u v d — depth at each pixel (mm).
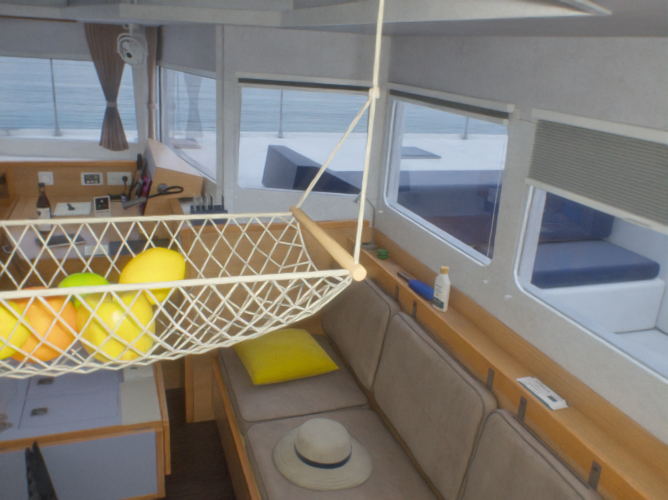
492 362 1797
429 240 2425
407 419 2111
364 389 2621
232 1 2387
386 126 2760
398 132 2753
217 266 2748
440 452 1900
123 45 3686
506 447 1611
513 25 1249
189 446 2792
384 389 2289
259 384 2442
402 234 2659
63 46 3832
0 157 3924
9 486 2175
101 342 587
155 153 3377
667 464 1376
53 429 2231
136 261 652
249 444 2163
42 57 3829
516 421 1645
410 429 2083
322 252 2903
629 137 1433
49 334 574
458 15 1112
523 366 1857
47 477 1920
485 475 1678
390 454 2125
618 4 688
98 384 2535
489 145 5805
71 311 598
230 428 2380
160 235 3141
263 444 2146
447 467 1863
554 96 1687
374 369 2412
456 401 1844
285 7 2330
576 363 1658
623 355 1500
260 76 2730
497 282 1993
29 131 4963
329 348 2848
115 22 3785
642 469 1417
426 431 1988
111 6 2581
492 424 1685
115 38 3823
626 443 1488
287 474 1983
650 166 1377
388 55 2694
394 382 2223
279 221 2908
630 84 1434
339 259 598
